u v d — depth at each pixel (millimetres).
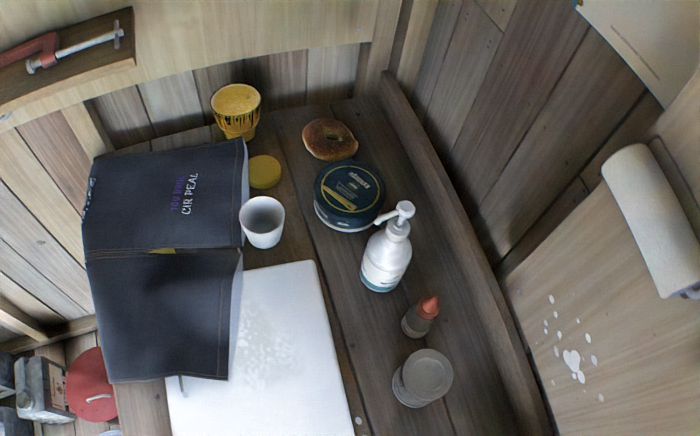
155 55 608
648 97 321
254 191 753
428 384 594
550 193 529
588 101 403
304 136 768
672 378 337
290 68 791
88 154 779
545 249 494
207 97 803
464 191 755
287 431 614
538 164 533
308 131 764
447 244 740
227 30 606
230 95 698
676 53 259
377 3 619
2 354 1352
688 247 260
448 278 721
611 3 301
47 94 461
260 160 748
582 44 372
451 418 655
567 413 526
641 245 295
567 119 448
